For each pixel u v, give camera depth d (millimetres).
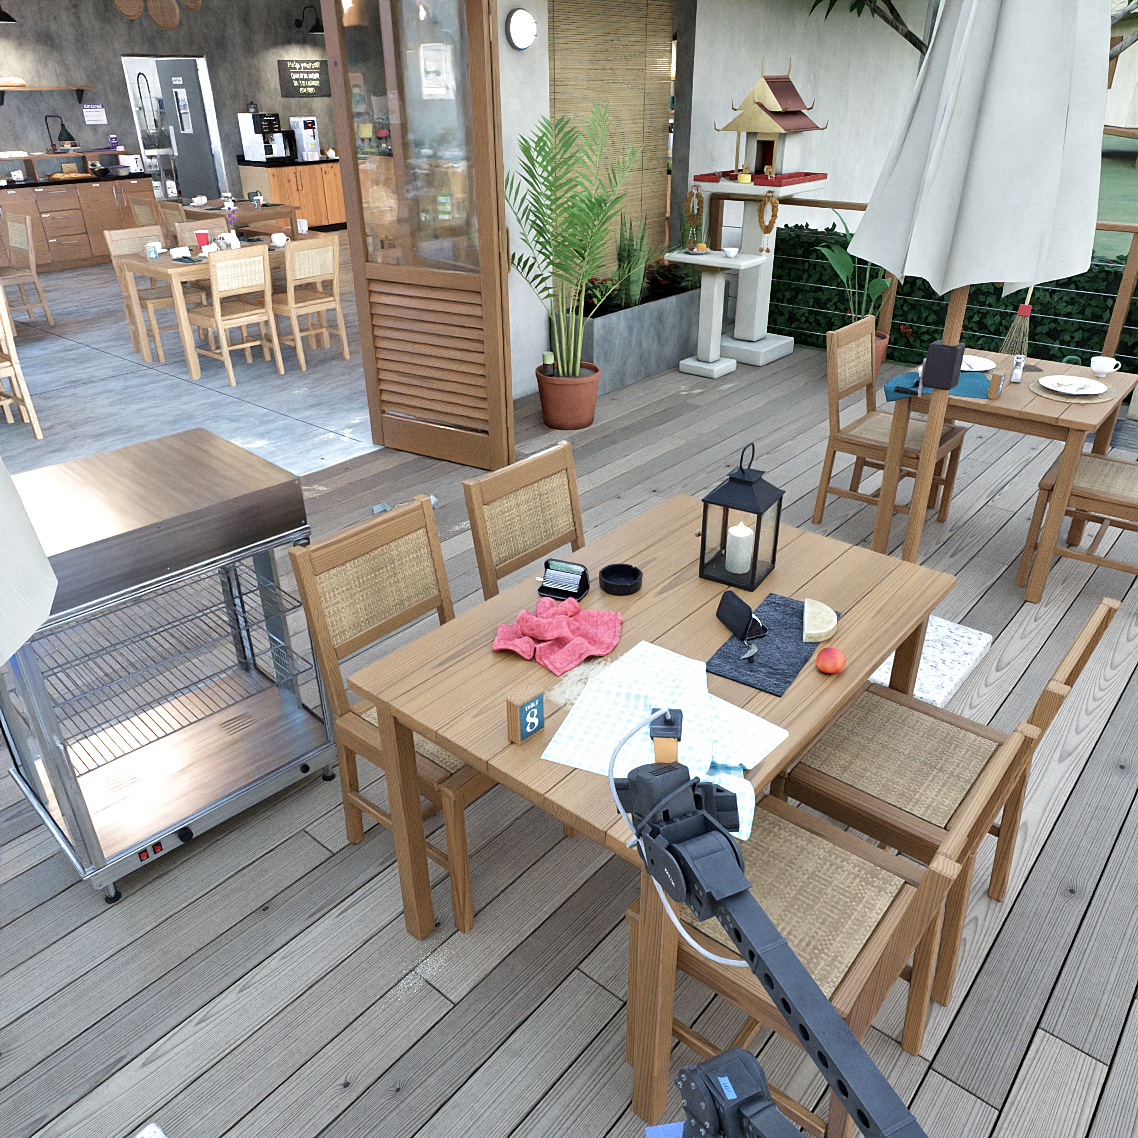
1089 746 2775
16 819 2535
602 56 5790
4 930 2203
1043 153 2225
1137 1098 1821
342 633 2186
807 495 4456
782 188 5743
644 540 2364
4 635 877
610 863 2376
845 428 3977
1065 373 3656
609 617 1994
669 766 1031
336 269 6384
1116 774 2664
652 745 1634
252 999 2032
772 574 2197
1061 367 3731
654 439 5163
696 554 2292
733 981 1557
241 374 6373
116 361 6695
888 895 1712
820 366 6438
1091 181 2349
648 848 994
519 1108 1813
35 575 912
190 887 2316
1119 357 5753
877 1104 759
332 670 2172
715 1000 2021
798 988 842
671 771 1011
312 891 2302
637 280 5972
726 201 6997
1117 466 3575
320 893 2296
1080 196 2361
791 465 4801
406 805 1965
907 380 3556
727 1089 1002
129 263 6163
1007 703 2969
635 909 1684
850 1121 1548
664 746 1069
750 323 6517
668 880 963
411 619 2338
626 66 5987
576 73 5661
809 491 4499
